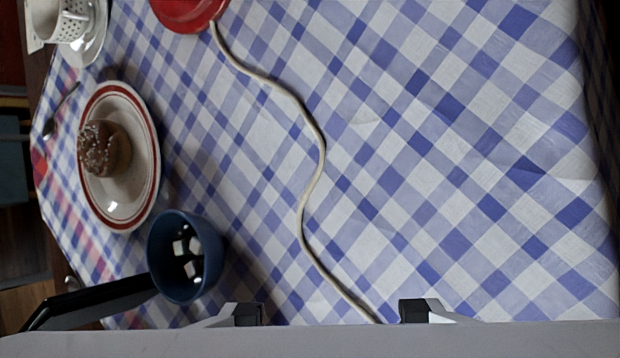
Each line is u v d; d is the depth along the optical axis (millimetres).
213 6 502
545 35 322
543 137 331
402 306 176
